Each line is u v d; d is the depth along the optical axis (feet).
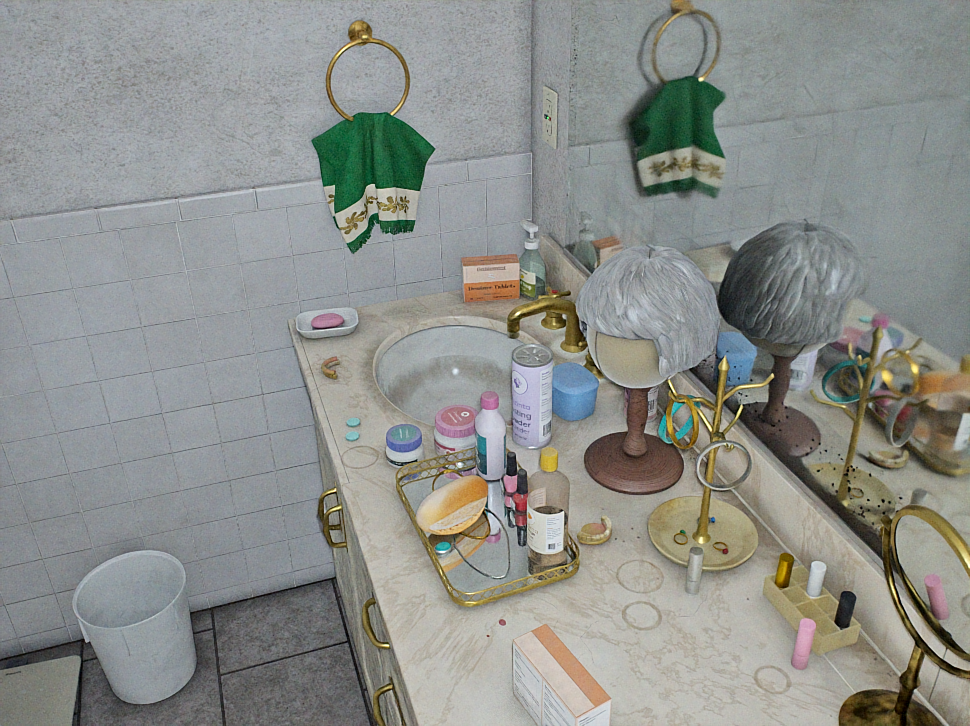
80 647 7.418
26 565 6.985
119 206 5.936
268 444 7.157
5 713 6.784
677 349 4.145
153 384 6.603
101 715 6.850
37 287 6.009
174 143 5.882
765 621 3.896
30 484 6.671
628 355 4.213
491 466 4.627
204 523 7.323
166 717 6.823
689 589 4.031
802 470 4.105
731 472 4.634
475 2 6.065
